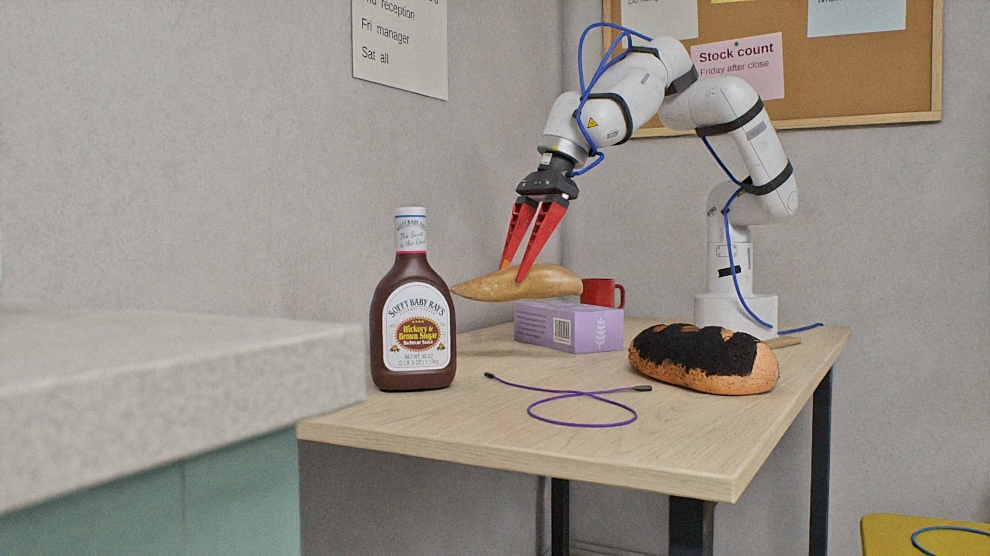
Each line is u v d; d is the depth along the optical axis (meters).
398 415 0.921
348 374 0.378
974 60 1.670
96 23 0.935
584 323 1.364
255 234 1.169
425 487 1.585
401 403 0.984
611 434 0.830
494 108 1.793
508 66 1.846
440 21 1.583
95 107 0.937
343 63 1.332
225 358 0.312
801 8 1.815
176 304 1.048
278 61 1.200
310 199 1.271
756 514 1.942
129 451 0.274
